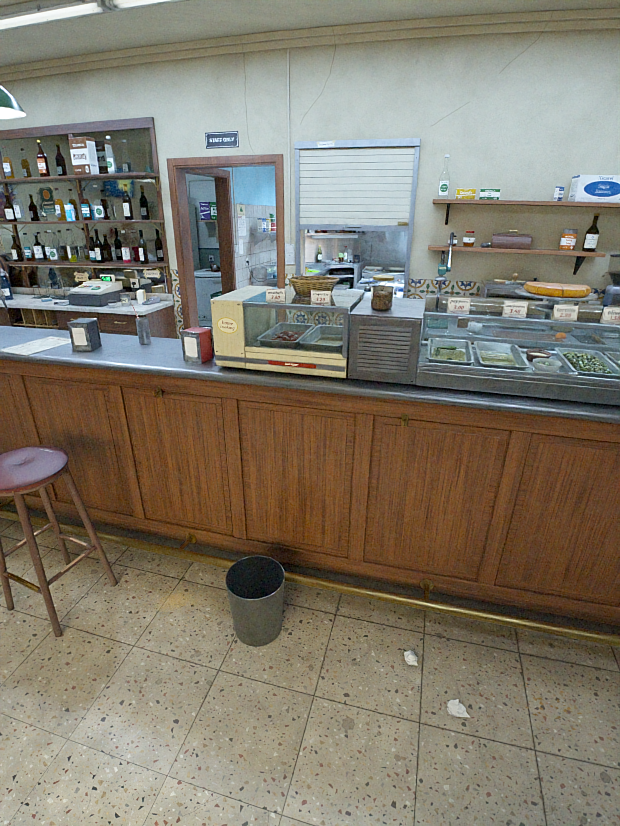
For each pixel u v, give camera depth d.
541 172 3.111
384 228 3.518
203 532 2.230
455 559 1.908
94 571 2.244
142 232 3.945
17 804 1.315
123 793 1.357
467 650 1.844
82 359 1.970
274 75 3.300
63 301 4.294
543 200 3.177
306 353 1.725
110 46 3.373
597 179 2.887
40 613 1.995
